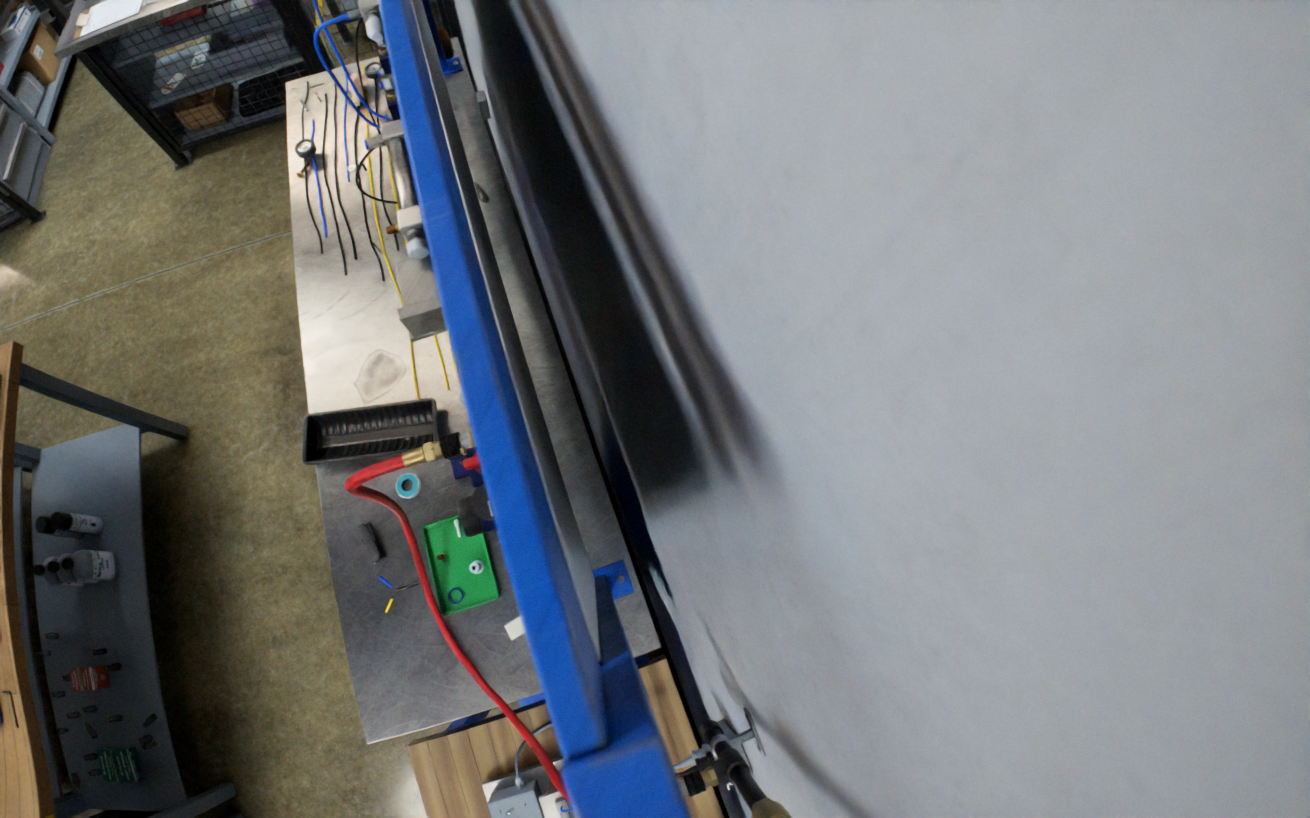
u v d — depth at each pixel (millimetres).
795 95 190
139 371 2121
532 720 1013
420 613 967
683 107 291
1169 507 88
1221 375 73
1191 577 80
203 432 2008
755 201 245
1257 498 64
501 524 210
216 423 2026
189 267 2364
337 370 1195
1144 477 94
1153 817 81
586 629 273
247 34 2548
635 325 600
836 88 167
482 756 977
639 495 1067
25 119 2553
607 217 573
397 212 530
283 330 2219
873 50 145
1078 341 107
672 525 767
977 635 163
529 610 196
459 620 963
